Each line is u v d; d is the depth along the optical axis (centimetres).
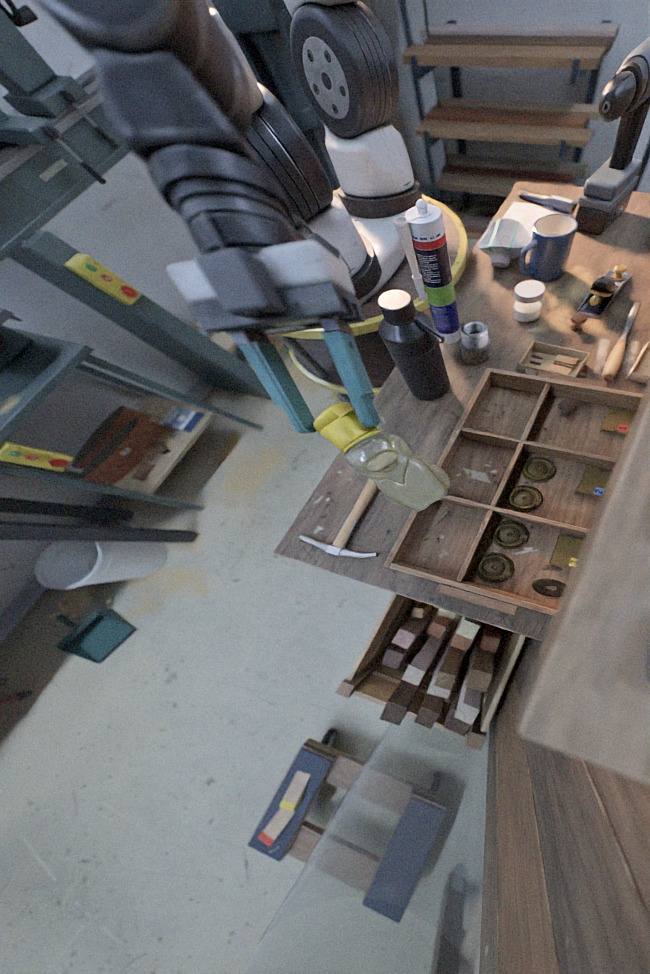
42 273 92.3
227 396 165.0
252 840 93.4
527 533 44.3
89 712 122.6
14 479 117.8
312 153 36.3
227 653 125.1
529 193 65.6
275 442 153.7
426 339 39.2
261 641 125.4
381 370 79.4
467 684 64.5
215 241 16.9
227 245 17.3
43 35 87.0
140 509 148.5
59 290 108.3
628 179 55.8
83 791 114.4
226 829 107.3
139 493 119.5
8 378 88.1
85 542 125.7
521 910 31.7
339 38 38.4
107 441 121.0
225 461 152.7
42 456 91.5
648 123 142.3
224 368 131.7
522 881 33.8
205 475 151.3
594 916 22.9
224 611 130.3
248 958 96.8
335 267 19.5
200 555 138.8
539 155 164.6
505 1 121.2
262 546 137.7
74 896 105.2
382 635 86.3
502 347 56.0
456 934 83.9
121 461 122.9
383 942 95.4
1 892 107.2
